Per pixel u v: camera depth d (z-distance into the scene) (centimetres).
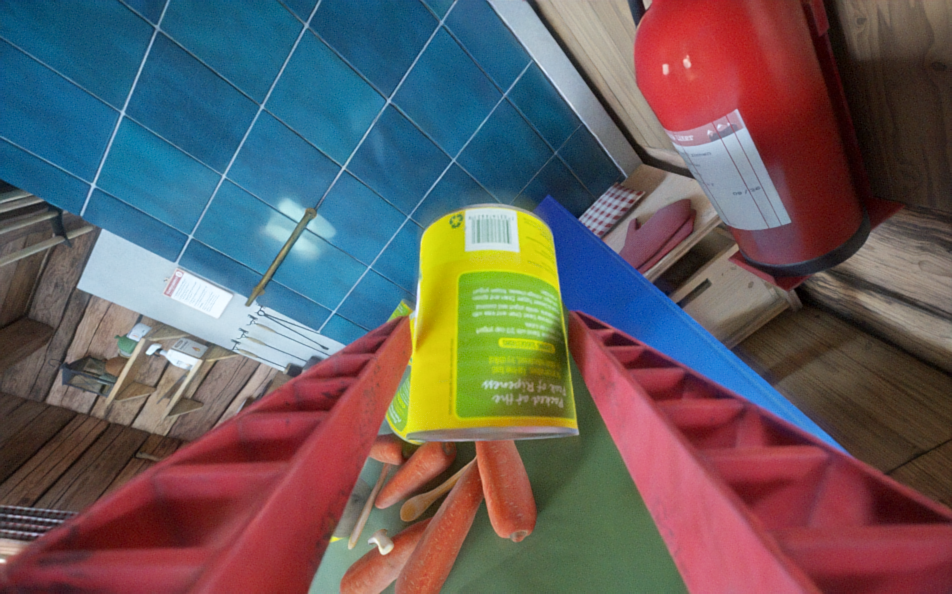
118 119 78.8
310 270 105.7
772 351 95.5
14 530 180.9
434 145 93.0
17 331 190.6
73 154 80.6
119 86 75.6
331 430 7.1
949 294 53.8
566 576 23.2
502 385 12.1
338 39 77.8
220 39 74.4
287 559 5.5
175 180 86.9
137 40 72.2
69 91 74.7
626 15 59.2
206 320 212.3
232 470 5.9
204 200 90.4
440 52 82.3
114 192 86.0
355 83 82.7
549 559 24.7
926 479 65.2
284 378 241.1
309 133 86.5
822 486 6.0
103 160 82.6
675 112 37.3
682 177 88.2
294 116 84.1
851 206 42.6
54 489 206.2
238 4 72.0
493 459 28.4
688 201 80.9
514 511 25.4
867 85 37.2
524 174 101.4
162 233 92.8
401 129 89.6
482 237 14.8
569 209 109.9
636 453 8.0
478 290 13.7
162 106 78.7
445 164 96.1
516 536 25.3
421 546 29.8
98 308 202.2
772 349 95.8
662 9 32.6
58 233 141.1
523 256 14.8
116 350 218.9
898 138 39.2
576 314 13.9
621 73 76.7
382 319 119.7
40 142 78.4
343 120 86.3
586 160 102.4
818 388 84.0
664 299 29.3
